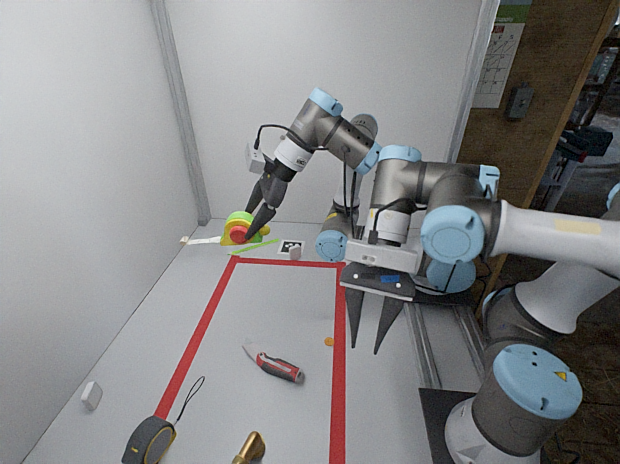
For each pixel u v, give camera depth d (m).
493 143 1.298
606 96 7.793
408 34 0.789
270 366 0.633
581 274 0.393
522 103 1.157
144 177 0.797
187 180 1.025
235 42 0.838
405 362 0.662
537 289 0.443
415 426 0.556
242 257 0.966
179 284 0.867
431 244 0.332
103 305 0.677
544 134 1.260
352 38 0.806
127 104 0.719
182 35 0.841
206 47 0.851
